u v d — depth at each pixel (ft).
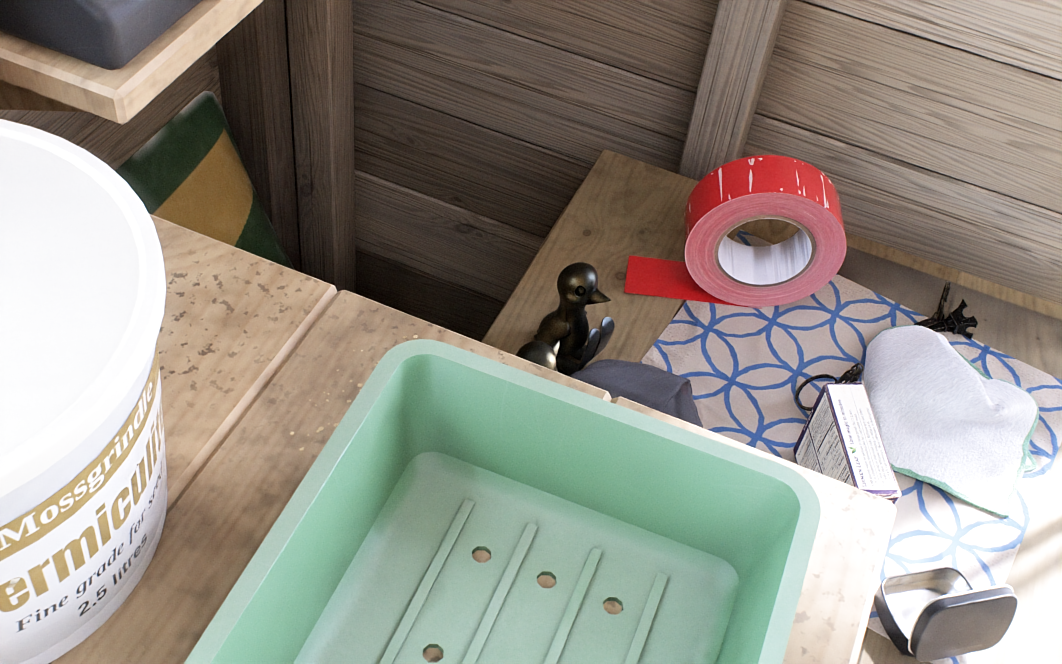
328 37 3.553
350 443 1.406
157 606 1.439
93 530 1.267
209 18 1.981
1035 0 2.801
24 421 1.110
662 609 1.489
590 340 2.659
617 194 3.220
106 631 1.411
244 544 1.506
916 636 2.276
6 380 1.140
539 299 2.932
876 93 3.124
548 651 1.436
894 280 3.094
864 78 3.109
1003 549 2.559
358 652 1.413
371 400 1.450
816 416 2.541
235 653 1.248
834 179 3.351
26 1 1.782
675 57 3.294
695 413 2.725
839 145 3.272
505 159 3.793
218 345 1.719
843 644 1.491
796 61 3.155
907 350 2.782
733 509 1.475
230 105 3.693
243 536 1.514
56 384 1.142
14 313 1.196
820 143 3.291
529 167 3.775
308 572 1.368
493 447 1.556
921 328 2.889
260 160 3.807
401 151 3.953
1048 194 3.120
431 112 3.787
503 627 1.452
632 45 3.324
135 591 1.449
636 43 3.314
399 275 4.377
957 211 3.262
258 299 1.786
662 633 1.467
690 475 1.470
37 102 2.035
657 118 3.453
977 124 3.068
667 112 3.426
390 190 4.099
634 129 3.512
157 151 3.400
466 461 1.586
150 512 1.407
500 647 1.434
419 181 4.013
